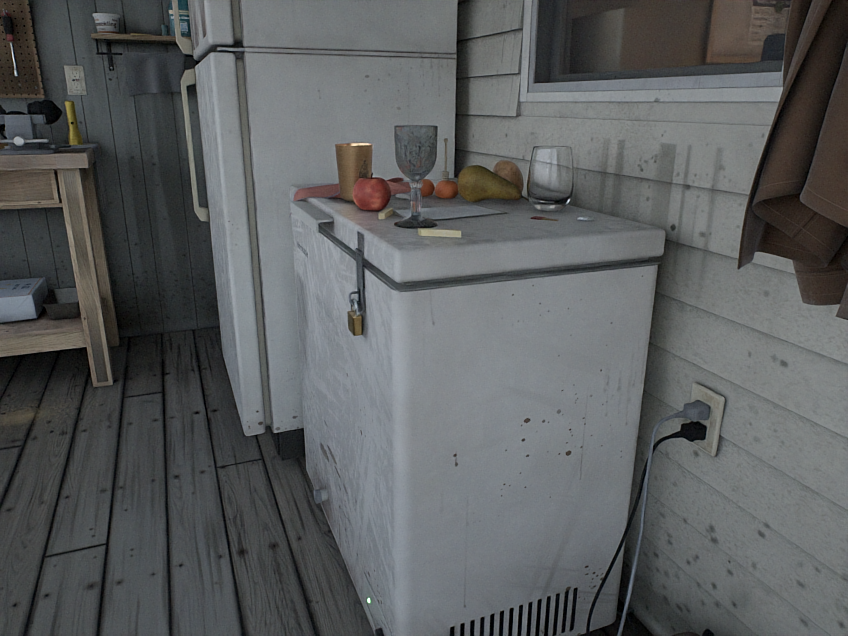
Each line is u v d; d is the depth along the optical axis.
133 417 2.234
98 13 2.499
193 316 3.079
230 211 1.663
